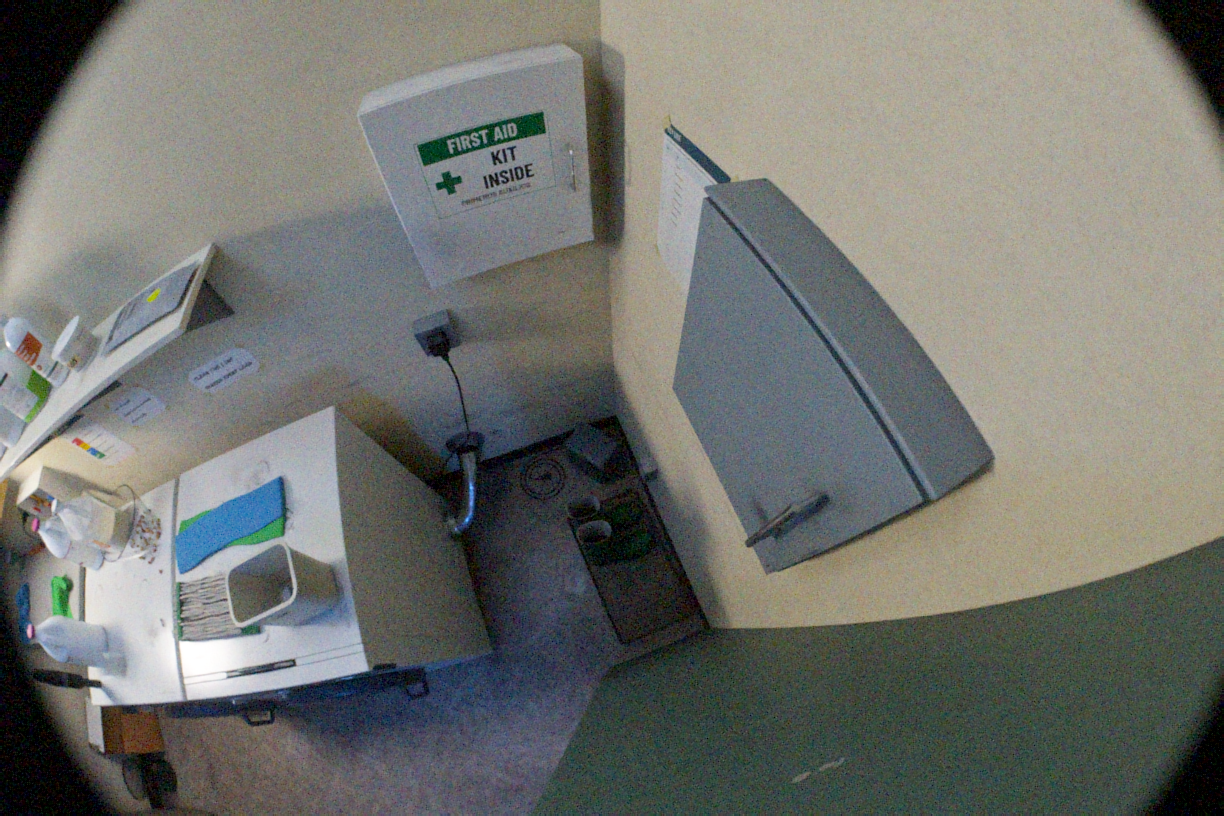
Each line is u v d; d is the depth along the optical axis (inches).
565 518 73.72
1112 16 2.32
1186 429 4.13
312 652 27.80
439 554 56.60
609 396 72.66
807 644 21.66
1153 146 3.13
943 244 9.76
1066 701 4.14
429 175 24.94
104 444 28.53
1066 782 2.56
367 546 37.05
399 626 36.37
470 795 49.66
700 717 16.86
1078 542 7.46
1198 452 3.85
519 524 72.97
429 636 42.07
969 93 6.72
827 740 9.03
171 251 21.21
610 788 11.57
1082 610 6.25
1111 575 6.34
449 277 33.30
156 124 13.37
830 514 14.93
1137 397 5.34
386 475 48.19
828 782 6.87
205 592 27.37
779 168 15.25
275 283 29.94
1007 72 5.45
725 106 16.50
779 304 13.91
